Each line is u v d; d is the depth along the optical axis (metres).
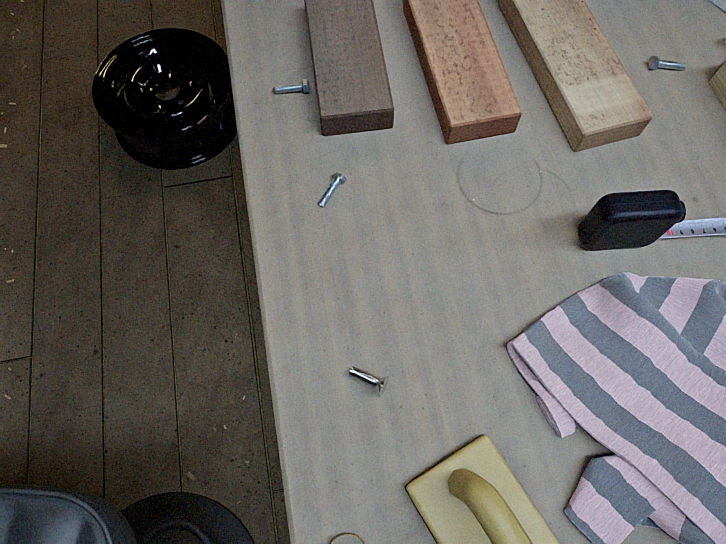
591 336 0.451
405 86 0.562
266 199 0.513
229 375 1.297
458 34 0.549
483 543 0.389
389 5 0.604
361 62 0.536
